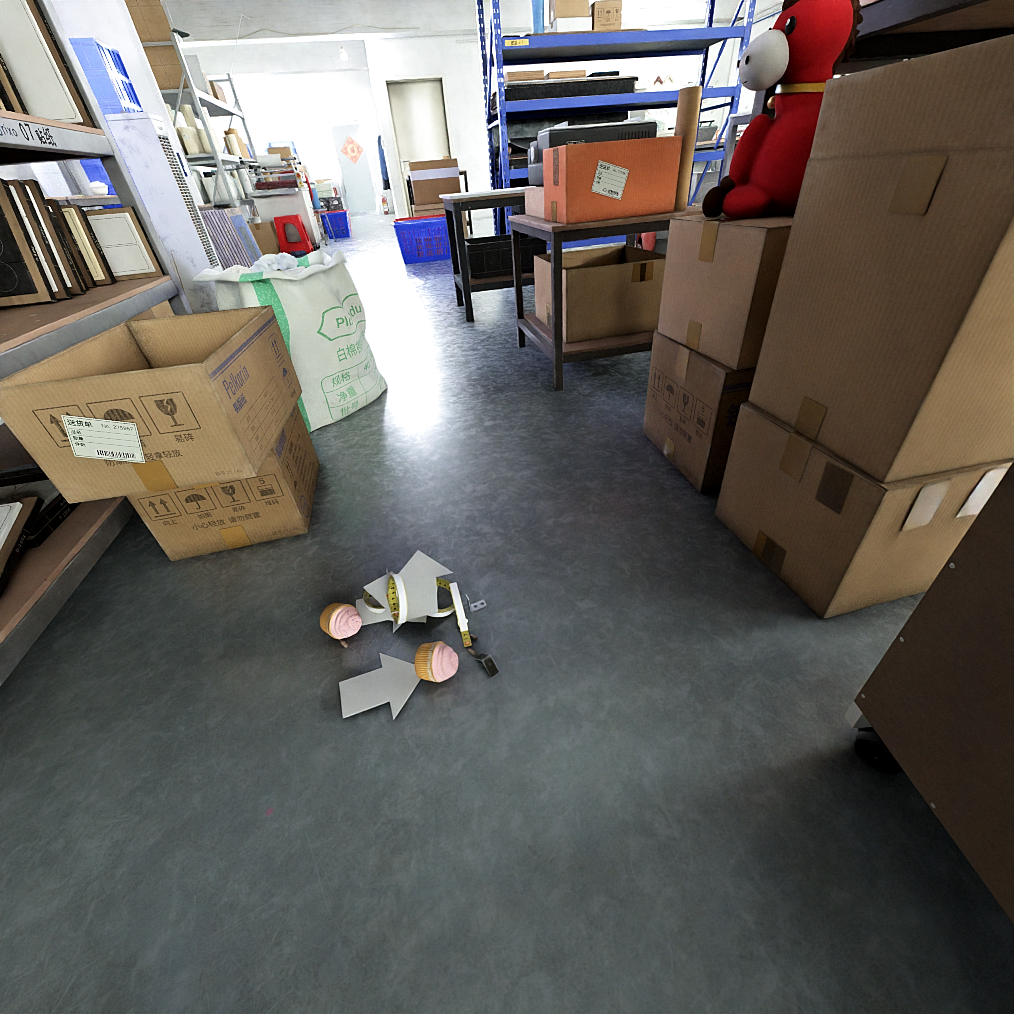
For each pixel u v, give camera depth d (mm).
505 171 3606
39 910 526
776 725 635
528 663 744
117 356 962
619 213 1385
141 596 940
